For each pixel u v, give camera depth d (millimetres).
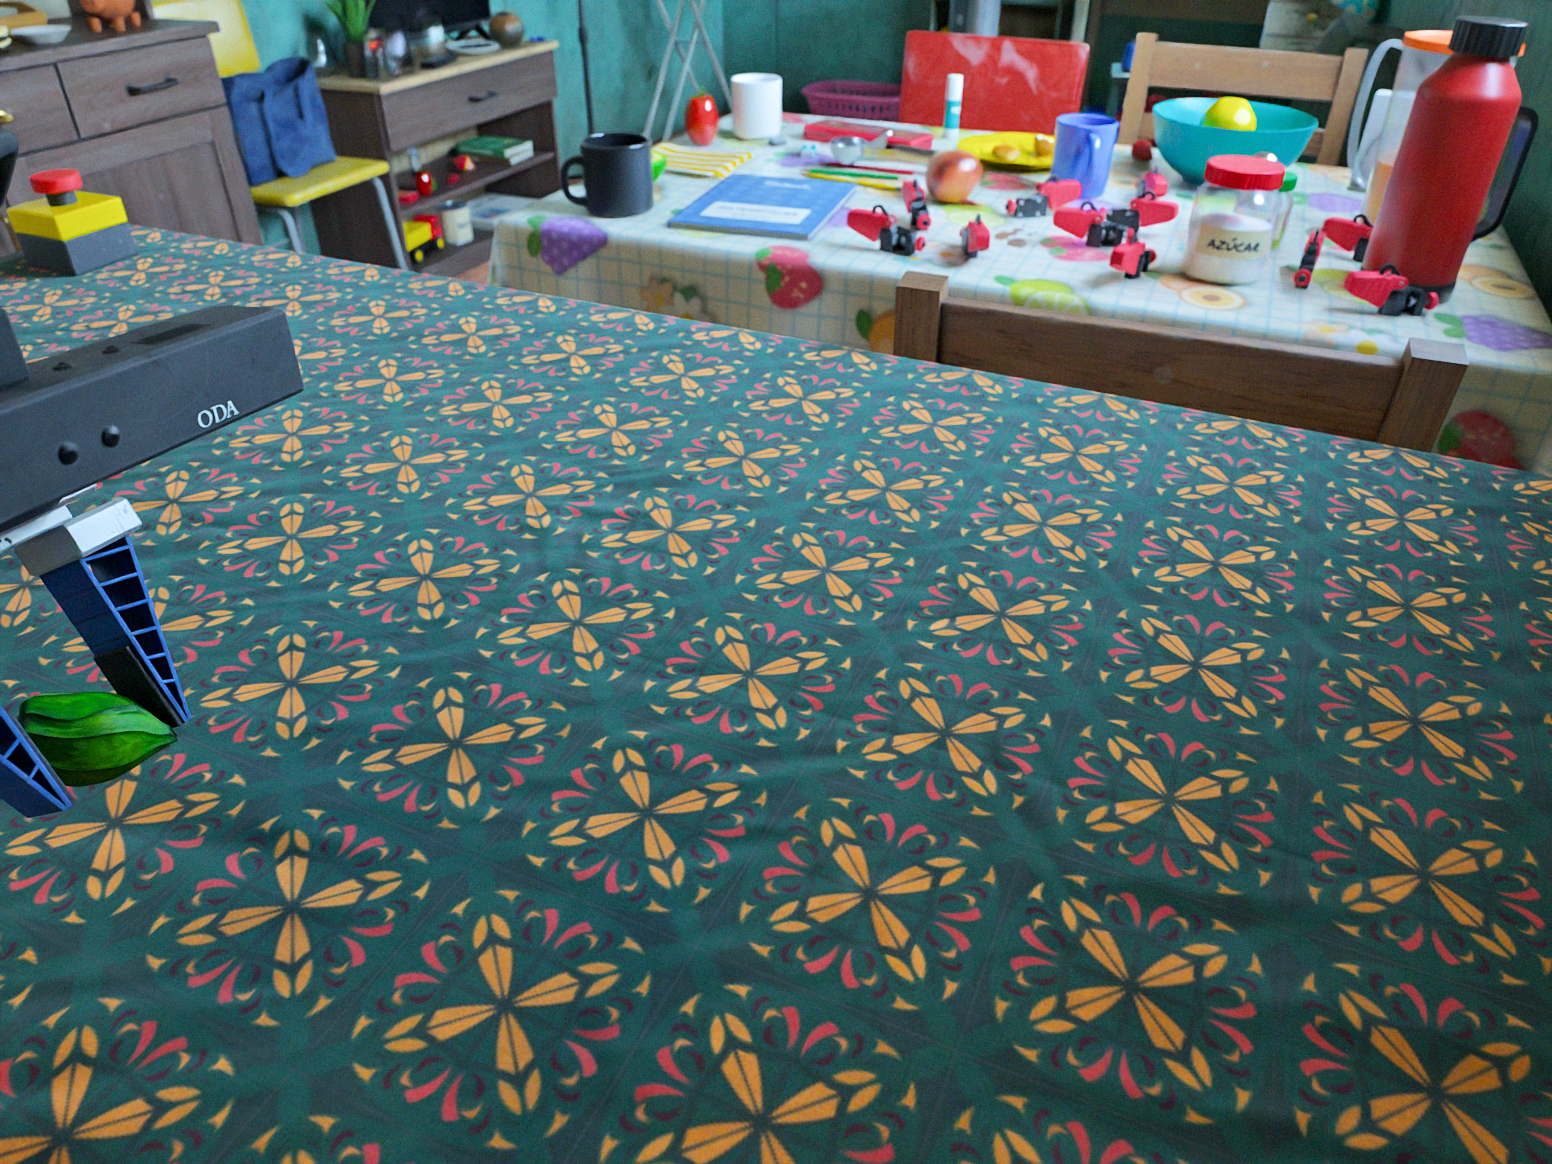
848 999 350
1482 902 382
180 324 296
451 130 3203
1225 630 516
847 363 780
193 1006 346
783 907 381
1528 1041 336
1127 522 598
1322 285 1156
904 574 555
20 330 837
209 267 961
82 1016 343
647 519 600
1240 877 392
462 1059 332
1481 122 1000
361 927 373
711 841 406
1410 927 373
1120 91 4072
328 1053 333
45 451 245
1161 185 1357
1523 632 515
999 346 806
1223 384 759
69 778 331
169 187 2328
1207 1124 315
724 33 5403
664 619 522
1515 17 1785
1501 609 531
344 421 701
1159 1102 321
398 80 2951
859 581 550
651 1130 314
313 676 486
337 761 441
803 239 1274
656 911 379
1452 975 357
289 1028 340
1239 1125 315
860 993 352
